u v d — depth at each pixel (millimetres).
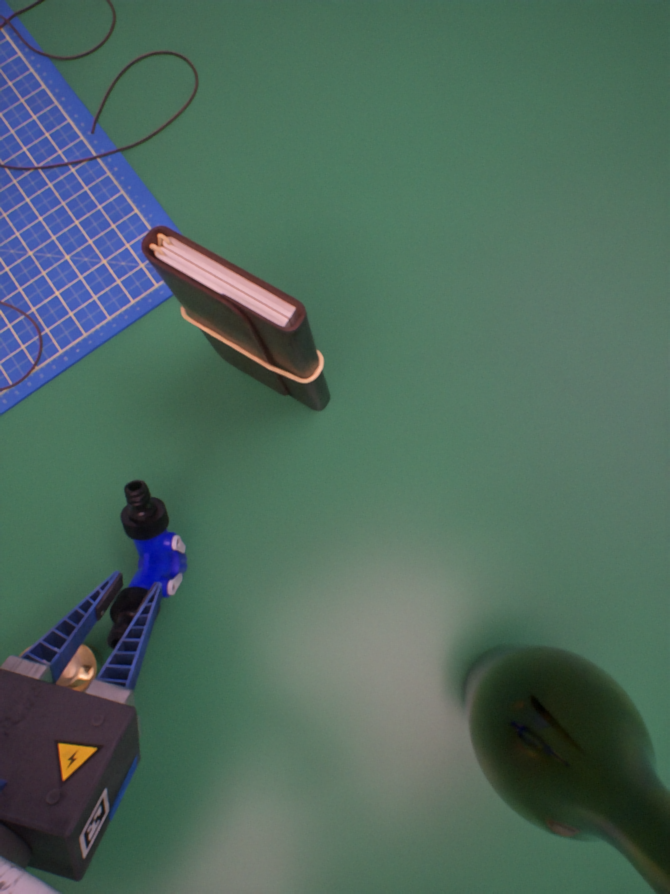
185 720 448
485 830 423
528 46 560
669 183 523
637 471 471
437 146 542
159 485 487
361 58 566
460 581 460
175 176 548
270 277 522
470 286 511
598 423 481
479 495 473
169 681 455
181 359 510
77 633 361
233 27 581
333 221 530
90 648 441
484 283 511
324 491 480
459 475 477
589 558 459
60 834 257
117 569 474
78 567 476
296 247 527
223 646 458
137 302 519
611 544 460
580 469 474
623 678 440
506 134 541
